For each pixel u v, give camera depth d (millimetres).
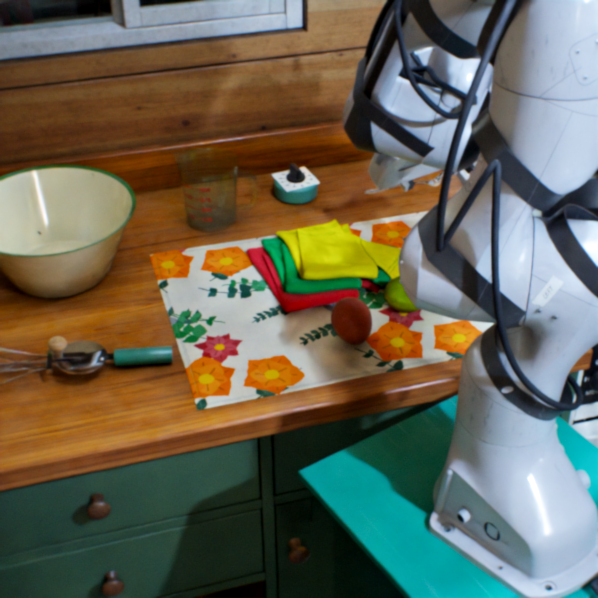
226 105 1848
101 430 1403
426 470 1314
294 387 1476
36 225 1721
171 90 1800
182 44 1765
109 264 1639
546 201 980
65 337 1553
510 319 1044
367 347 1547
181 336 1558
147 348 1498
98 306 1613
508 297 1029
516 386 1096
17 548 1463
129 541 1523
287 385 1479
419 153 1328
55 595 1542
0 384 1456
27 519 1436
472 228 1009
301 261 1673
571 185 974
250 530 1589
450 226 998
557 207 1744
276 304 1624
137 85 1776
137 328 1573
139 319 1590
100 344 1506
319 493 1281
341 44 1847
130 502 1477
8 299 1622
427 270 1035
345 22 1825
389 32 1203
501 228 994
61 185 1718
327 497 1276
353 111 1317
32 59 1708
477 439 1160
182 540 1556
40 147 1788
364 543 1222
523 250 1020
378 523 1246
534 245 1023
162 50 1754
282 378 1490
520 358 1096
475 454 1172
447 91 1312
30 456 1363
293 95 1877
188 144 1849
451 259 1017
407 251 1053
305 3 1789
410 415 1548
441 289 1037
